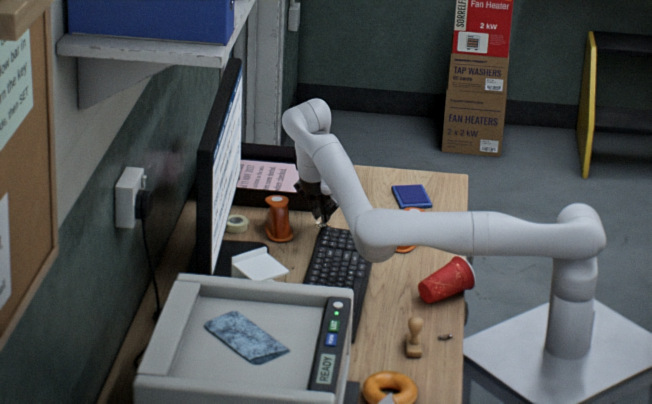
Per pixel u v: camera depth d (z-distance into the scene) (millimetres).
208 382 2258
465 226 2735
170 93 2991
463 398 2902
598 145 5379
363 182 3401
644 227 4759
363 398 2563
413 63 5480
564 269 2794
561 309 2808
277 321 2492
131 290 2751
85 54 2080
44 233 2054
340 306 2493
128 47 2076
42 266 2048
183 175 3220
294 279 2953
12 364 1991
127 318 2734
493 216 2752
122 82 2212
